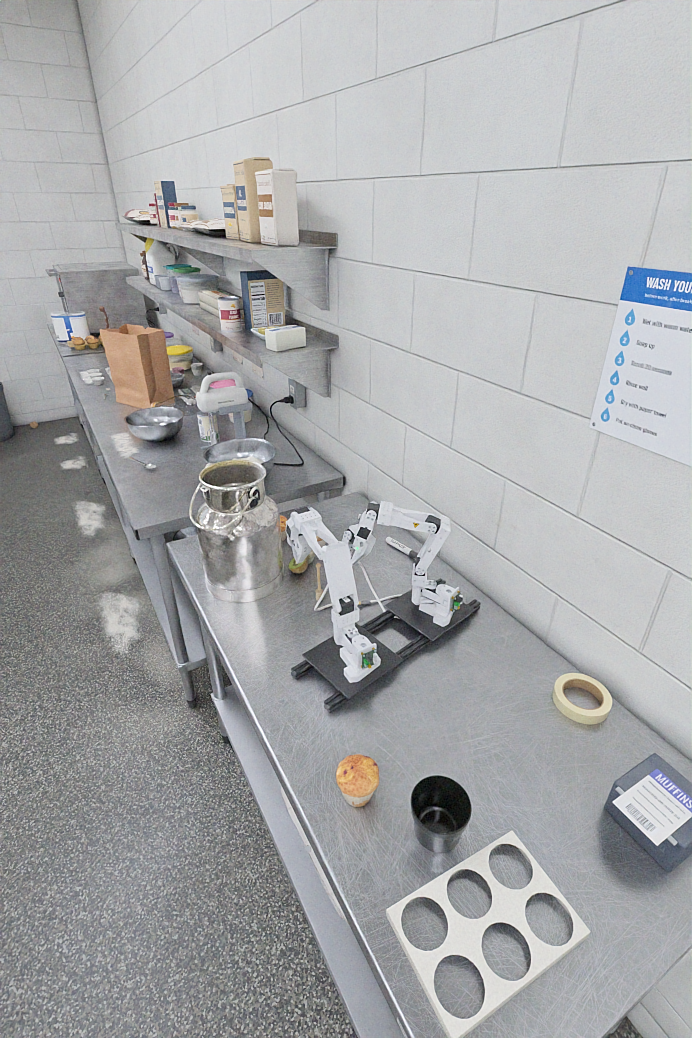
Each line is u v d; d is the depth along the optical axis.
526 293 1.060
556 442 1.089
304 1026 1.328
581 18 0.837
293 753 0.992
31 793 1.846
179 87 2.471
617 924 0.759
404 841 0.856
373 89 1.304
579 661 1.186
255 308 1.930
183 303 2.506
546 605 1.232
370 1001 1.177
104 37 3.434
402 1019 0.672
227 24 1.891
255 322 1.952
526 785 0.939
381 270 1.462
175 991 1.386
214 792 1.852
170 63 2.495
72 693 2.221
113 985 1.396
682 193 0.775
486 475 1.299
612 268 0.895
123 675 2.306
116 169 4.129
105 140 4.215
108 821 1.764
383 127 1.307
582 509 1.074
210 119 2.245
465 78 1.058
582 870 0.820
